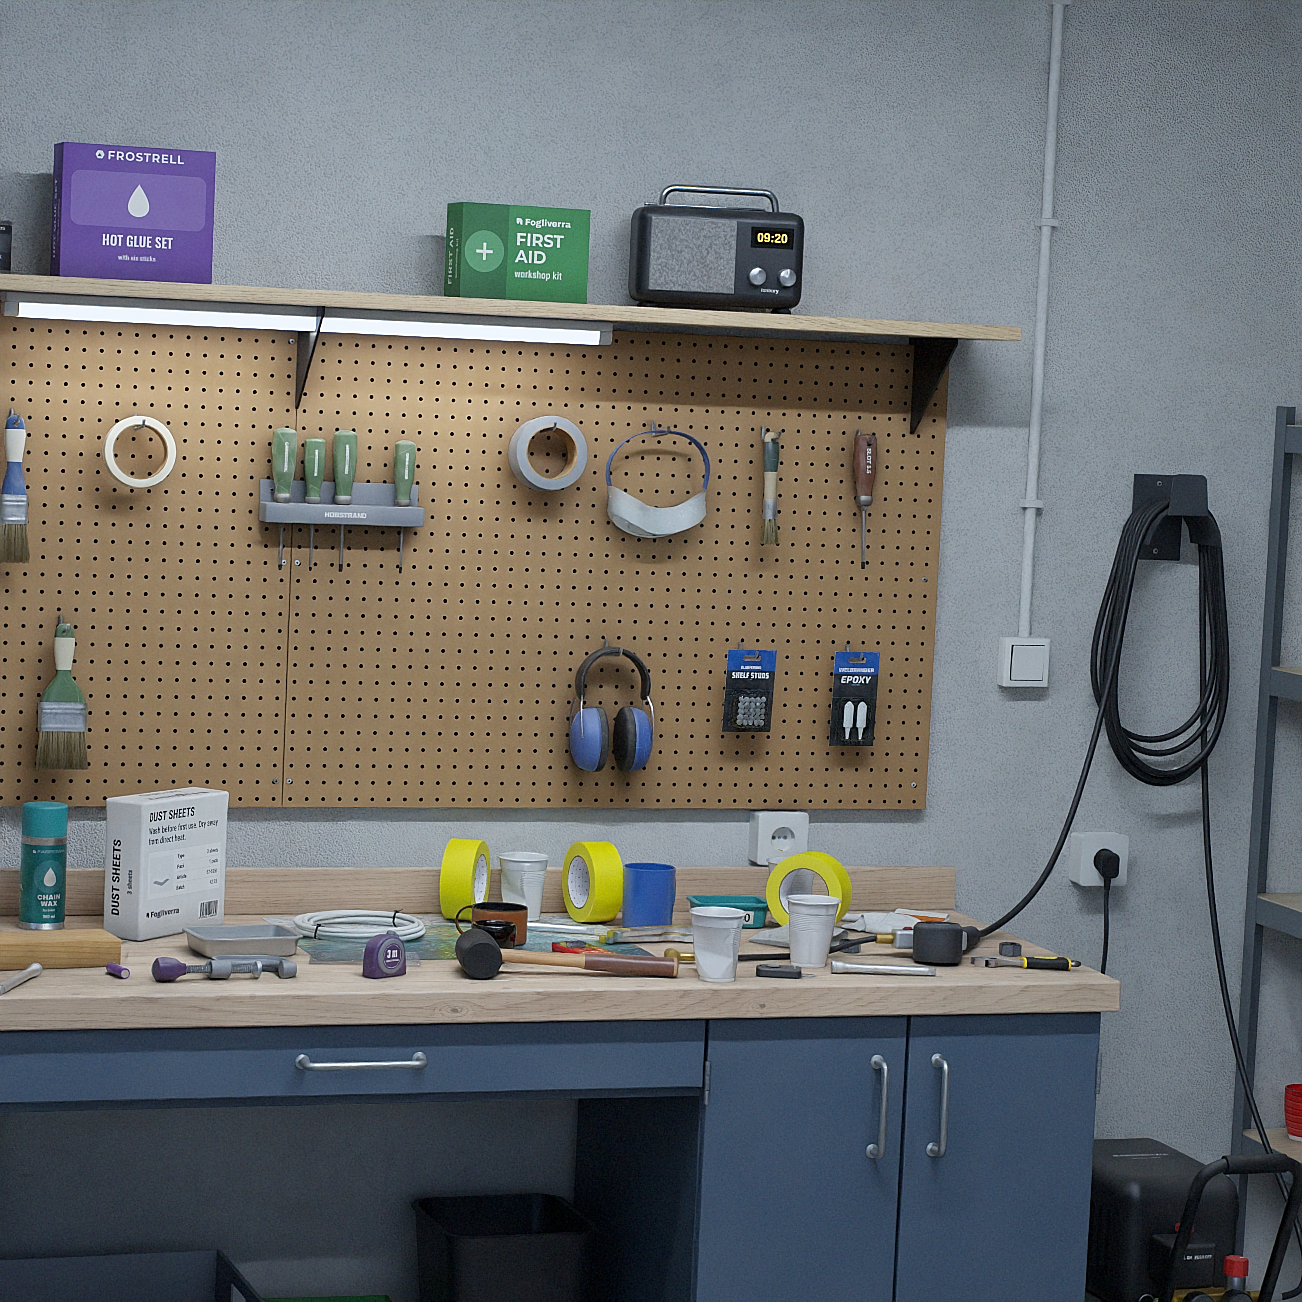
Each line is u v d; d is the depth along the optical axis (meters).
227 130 4.984
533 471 5.078
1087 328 5.442
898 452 5.336
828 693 5.338
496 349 5.118
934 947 4.878
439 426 5.102
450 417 5.106
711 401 5.232
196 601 5.013
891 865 5.426
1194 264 5.490
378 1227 5.218
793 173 5.263
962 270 5.366
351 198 5.051
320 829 5.129
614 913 5.100
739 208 5.150
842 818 5.392
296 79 5.008
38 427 4.917
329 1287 5.203
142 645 4.994
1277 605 5.581
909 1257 4.792
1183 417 5.510
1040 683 5.444
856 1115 4.746
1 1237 5.038
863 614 5.344
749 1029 4.683
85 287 4.714
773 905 5.128
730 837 5.336
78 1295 4.976
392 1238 5.227
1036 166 5.388
